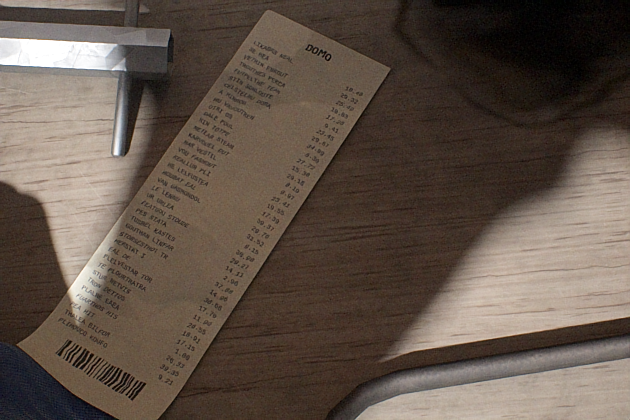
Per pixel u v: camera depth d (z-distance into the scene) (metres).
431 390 0.621
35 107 0.684
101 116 0.681
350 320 0.636
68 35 0.674
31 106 0.684
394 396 0.617
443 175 0.663
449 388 0.622
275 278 0.645
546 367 0.617
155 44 0.669
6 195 0.665
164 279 0.645
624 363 0.624
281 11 0.702
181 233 0.654
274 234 0.652
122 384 0.624
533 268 0.643
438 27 0.696
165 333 0.635
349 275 0.644
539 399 0.618
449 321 0.634
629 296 0.637
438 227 0.653
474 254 0.647
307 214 0.657
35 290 0.645
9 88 0.688
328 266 0.646
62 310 0.640
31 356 0.618
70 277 0.647
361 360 0.628
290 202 0.658
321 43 0.692
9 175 0.669
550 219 0.653
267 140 0.672
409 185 0.662
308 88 0.682
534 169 0.663
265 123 0.675
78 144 0.675
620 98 0.677
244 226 0.654
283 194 0.660
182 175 0.665
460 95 0.680
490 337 0.631
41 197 0.664
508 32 0.693
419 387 0.615
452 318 0.635
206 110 0.679
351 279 0.643
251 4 0.704
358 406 0.609
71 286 0.645
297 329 0.634
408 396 0.621
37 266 0.650
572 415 0.615
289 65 0.688
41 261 0.651
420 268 0.645
